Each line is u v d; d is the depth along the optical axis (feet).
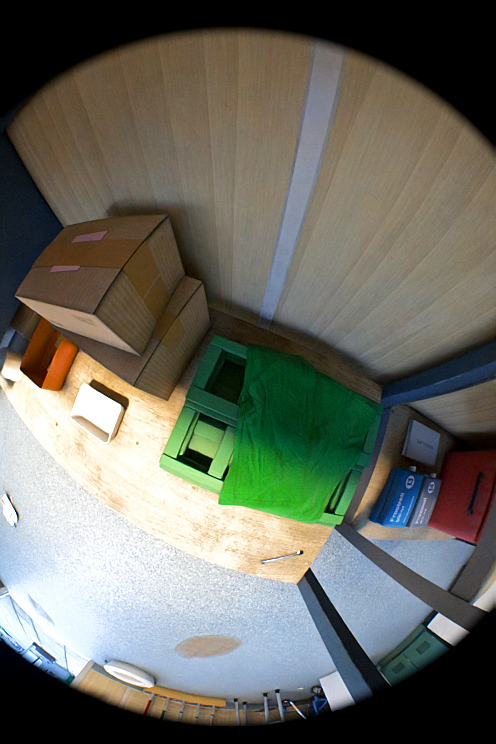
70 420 1.364
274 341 1.530
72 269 0.584
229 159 0.485
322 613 0.559
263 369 1.191
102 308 0.555
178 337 1.105
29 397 1.407
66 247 0.635
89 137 0.313
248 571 1.068
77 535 1.531
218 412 1.158
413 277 0.584
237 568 1.077
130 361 0.918
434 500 1.088
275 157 0.425
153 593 1.365
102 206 0.874
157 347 0.951
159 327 0.958
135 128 0.329
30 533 1.399
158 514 1.198
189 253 1.176
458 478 1.019
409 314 0.772
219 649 0.986
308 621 1.173
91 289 0.549
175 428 1.180
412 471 1.215
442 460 1.389
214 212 0.795
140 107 0.215
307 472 1.110
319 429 1.130
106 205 0.863
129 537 1.597
